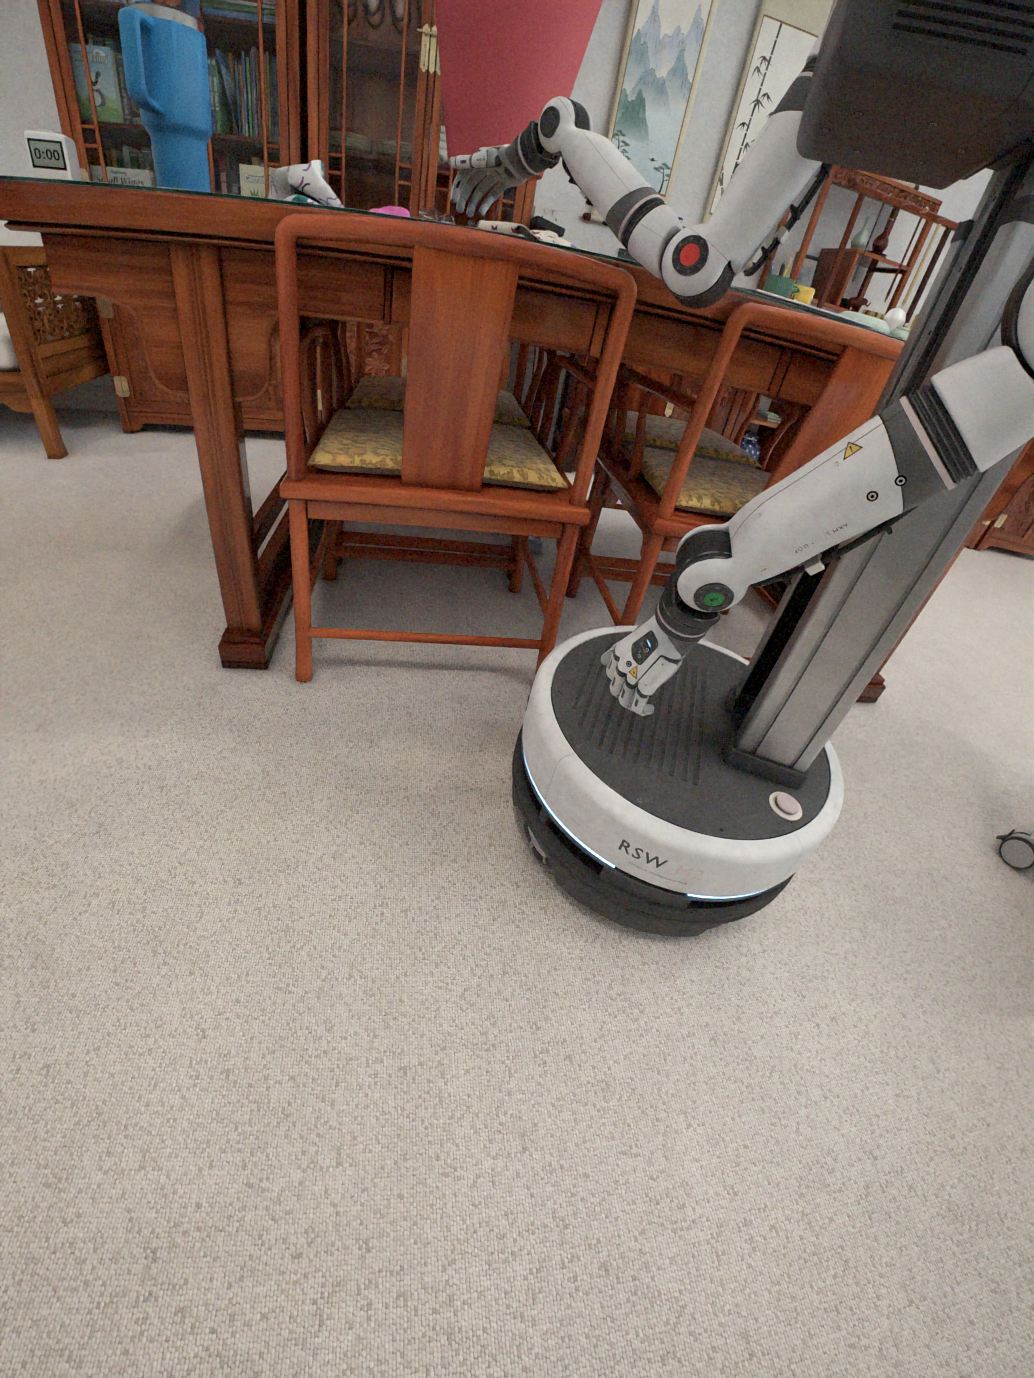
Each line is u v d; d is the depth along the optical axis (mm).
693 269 623
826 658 624
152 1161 501
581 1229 519
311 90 1572
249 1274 448
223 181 1844
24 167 1814
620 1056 669
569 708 801
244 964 684
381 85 1807
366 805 924
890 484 348
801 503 394
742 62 1860
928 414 320
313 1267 462
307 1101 576
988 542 3043
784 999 756
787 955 814
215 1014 628
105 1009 604
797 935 845
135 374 2082
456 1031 667
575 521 990
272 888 776
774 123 531
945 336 463
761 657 808
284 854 823
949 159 403
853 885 940
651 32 1772
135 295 717
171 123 621
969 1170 592
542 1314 459
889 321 1299
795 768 727
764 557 430
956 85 298
